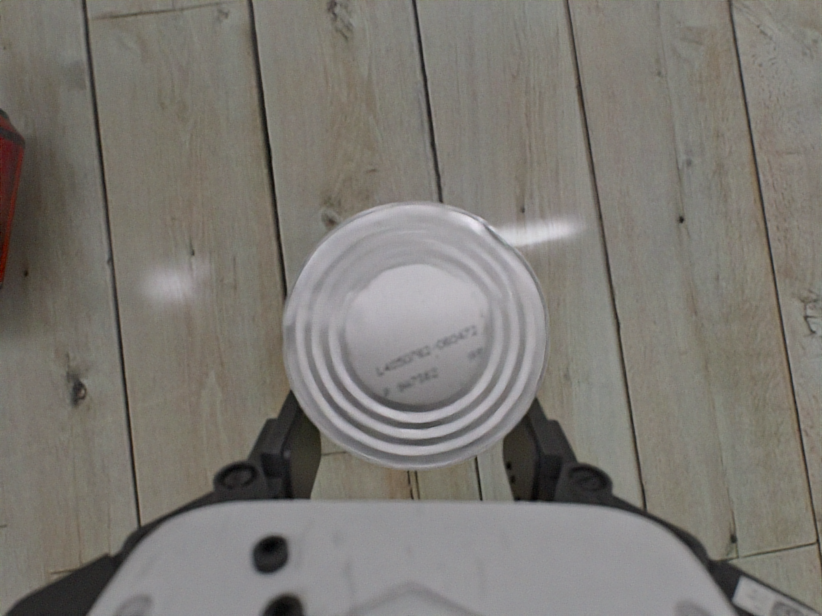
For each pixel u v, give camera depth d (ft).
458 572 0.247
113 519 0.761
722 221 0.795
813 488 0.776
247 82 0.796
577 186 0.794
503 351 0.449
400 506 0.292
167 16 0.799
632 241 0.791
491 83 0.801
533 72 0.802
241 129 0.792
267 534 0.273
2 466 0.763
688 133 0.801
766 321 0.788
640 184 0.796
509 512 0.287
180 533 0.276
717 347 0.785
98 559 0.344
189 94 0.794
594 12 0.808
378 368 0.447
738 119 0.803
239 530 0.276
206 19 0.800
